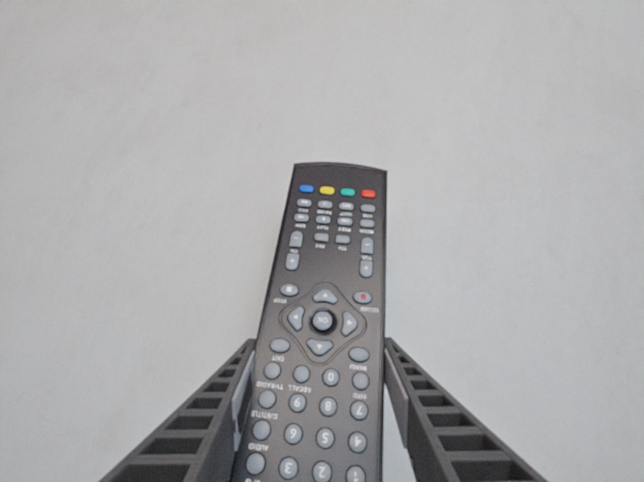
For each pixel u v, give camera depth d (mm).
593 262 213
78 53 304
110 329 211
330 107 268
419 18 302
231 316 210
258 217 235
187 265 224
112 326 211
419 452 97
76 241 234
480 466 82
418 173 243
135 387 197
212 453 89
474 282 212
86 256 230
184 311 213
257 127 264
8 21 325
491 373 192
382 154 250
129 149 261
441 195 235
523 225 224
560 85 267
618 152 242
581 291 207
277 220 234
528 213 228
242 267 222
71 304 218
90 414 193
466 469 82
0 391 200
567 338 197
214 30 307
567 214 226
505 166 242
